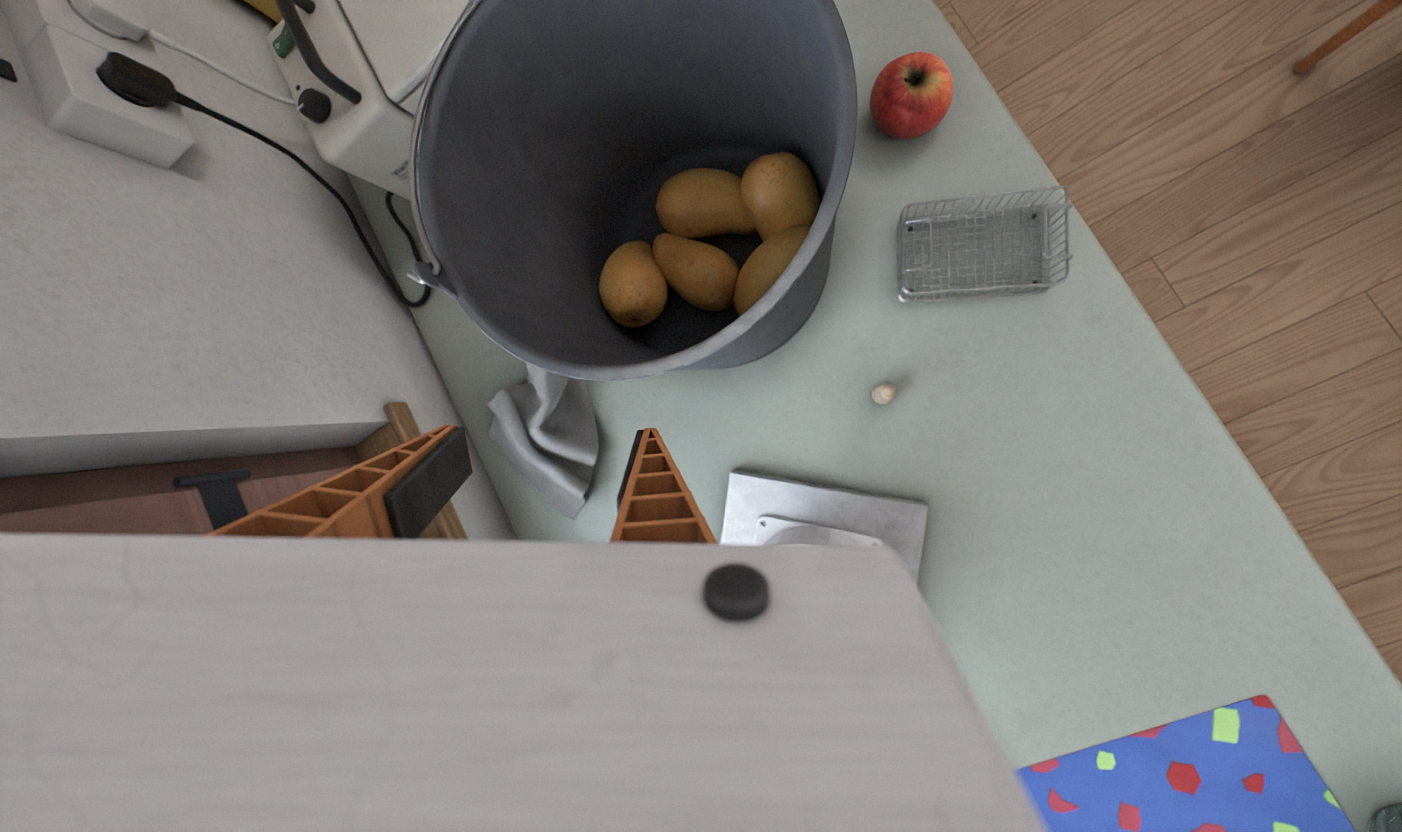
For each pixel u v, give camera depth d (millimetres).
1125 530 464
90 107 432
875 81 476
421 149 350
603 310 533
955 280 502
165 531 381
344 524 89
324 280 609
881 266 521
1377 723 417
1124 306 463
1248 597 440
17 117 416
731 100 468
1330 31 1109
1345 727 423
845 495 516
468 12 334
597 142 484
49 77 429
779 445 551
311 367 535
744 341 360
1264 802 437
